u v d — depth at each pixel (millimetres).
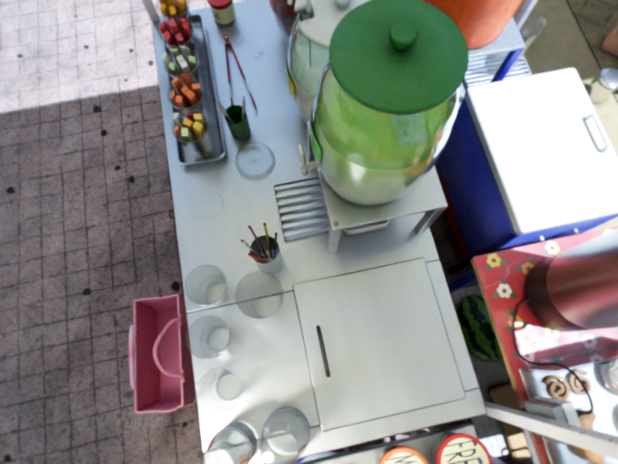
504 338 1051
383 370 952
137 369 1517
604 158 1268
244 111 1064
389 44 566
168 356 1764
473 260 1123
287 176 1122
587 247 859
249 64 1231
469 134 1396
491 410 970
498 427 1469
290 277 1040
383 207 876
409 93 547
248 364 978
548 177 1250
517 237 1269
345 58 565
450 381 945
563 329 1018
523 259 1112
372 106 549
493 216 1347
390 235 1072
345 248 1062
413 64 557
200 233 1075
